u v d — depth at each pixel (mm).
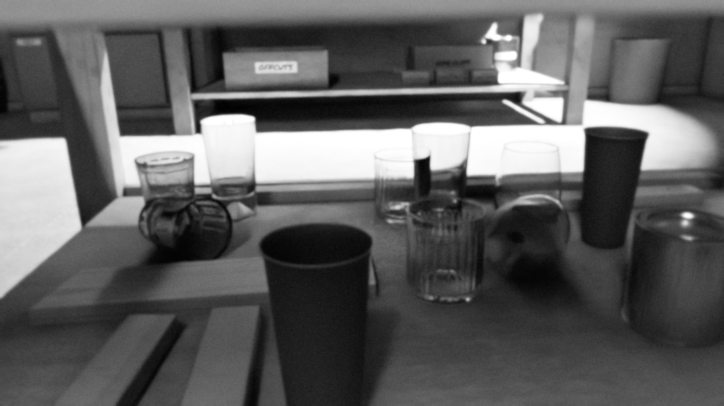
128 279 618
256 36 2928
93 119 916
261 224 822
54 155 2046
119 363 467
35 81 2555
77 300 575
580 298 597
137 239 776
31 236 1301
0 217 1427
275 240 399
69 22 113
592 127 723
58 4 112
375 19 115
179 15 113
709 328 502
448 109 2804
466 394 453
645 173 957
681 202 862
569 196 850
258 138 2249
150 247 749
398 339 530
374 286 598
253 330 511
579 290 614
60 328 560
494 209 863
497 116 2601
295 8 114
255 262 654
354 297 368
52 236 1298
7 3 112
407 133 2287
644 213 540
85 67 890
